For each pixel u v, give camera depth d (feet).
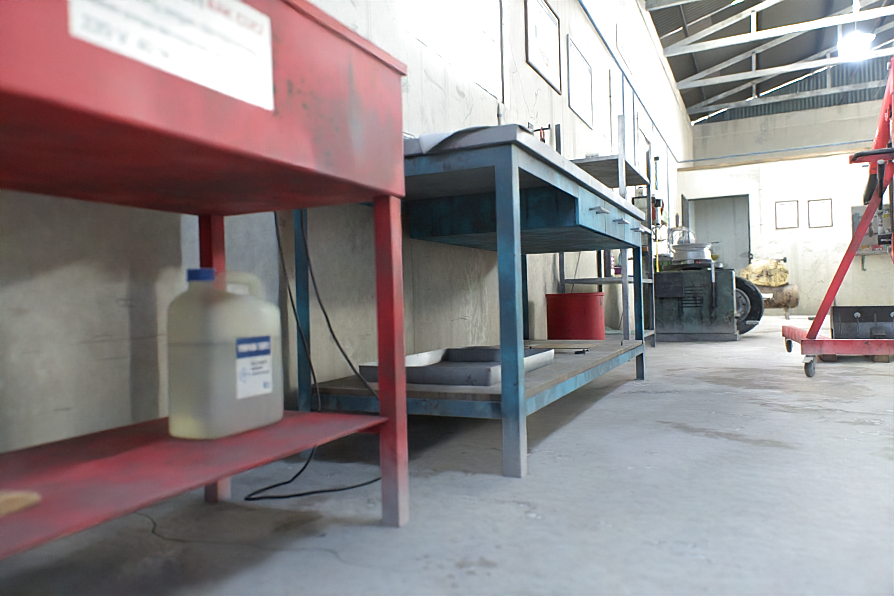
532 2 13.434
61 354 4.183
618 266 14.939
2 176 3.280
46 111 2.226
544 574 3.380
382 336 4.169
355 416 4.224
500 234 5.222
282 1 3.185
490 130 5.184
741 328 20.787
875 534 3.850
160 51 2.518
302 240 6.053
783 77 45.250
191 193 3.884
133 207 4.689
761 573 3.344
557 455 5.870
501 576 3.369
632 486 4.874
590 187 7.440
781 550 3.633
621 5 23.006
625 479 5.062
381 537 3.966
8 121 2.336
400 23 8.364
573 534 3.929
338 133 3.577
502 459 5.777
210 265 4.786
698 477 5.074
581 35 17.420
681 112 41.908
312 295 6.532
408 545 3.825
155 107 2.489
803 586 3.194
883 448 5.881
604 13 20.267
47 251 4.122
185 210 4.564
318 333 6.603
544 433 6.822
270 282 5.973
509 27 12.184
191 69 2.652
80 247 4.319
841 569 3.381
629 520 4.149
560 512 4.330
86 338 4.338
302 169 3.293
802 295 35.815
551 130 14.573
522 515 4.290
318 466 5.721
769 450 5.882
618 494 4.688
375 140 3.928
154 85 2.488
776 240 36.332
